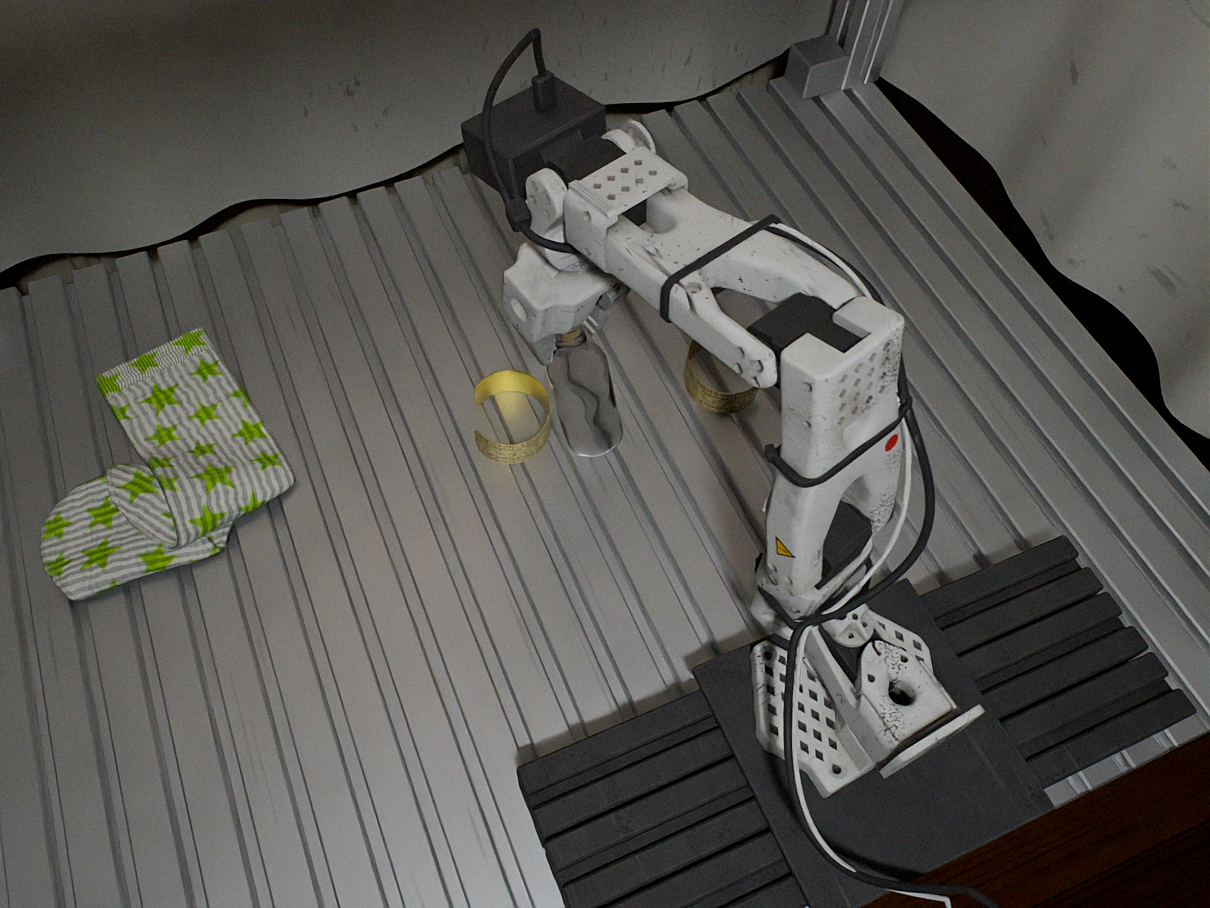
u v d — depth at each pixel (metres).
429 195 0.818
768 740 0.532
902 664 0.495
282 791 0.569
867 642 0.510
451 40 0.768
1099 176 0.726
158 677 0.603
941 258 0.810
